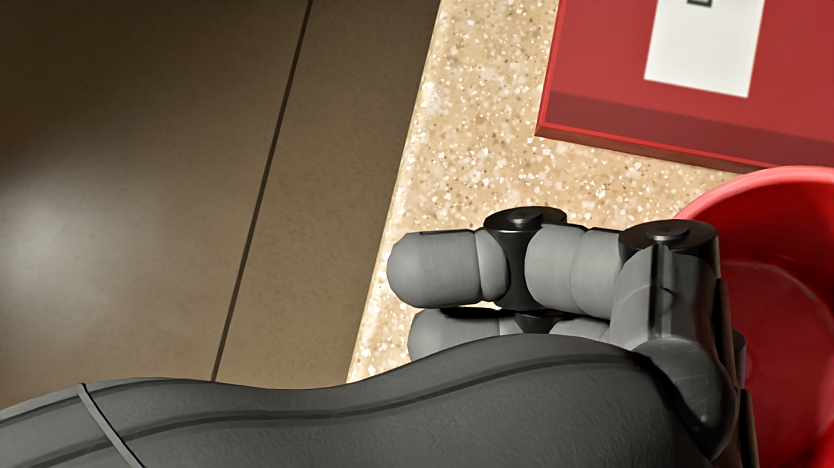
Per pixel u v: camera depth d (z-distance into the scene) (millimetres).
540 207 207
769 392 483
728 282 487
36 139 1295
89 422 123
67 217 1288
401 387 136
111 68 1299
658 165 499
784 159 475
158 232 1285
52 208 1289
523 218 201
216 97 1295
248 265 1281
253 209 1285
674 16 480
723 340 166
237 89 1295
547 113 478
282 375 1272
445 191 499
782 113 476
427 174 500
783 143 475
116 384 129
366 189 1285
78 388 129
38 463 119
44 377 1276
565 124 477
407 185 500
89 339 1278
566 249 193
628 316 164
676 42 479
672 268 177
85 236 1286
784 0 479
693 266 180
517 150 500
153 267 1283
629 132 476
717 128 476
